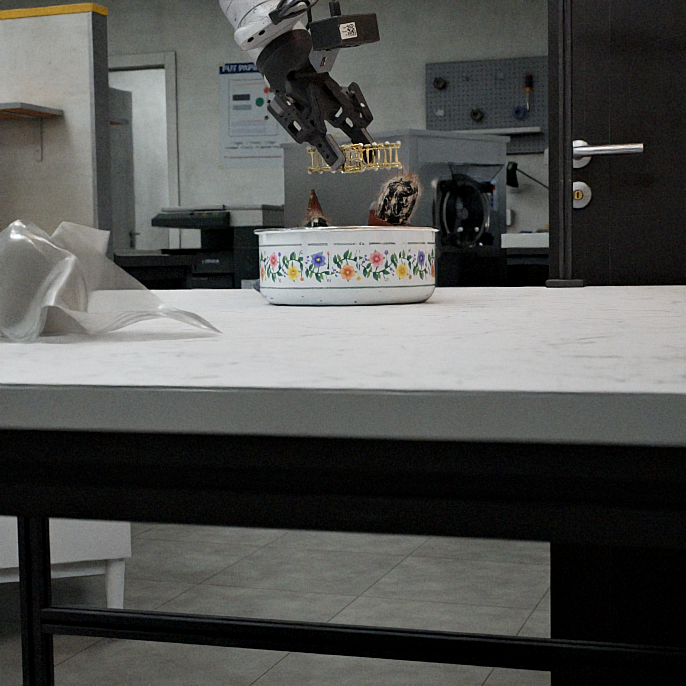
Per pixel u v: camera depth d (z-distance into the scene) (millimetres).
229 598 3227
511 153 6771
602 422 506
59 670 2681
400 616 3042
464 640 2120
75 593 3299
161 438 572
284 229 1410
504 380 556
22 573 2347
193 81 7346
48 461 590
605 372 586
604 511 519
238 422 550
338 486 560
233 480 574
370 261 1397
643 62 2196
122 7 7461
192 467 579
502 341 804
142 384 564
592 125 2238
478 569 3483
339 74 7054
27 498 593
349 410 536
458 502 536
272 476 569
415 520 541
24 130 4220
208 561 3624
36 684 2356
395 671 2640
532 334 868
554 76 2258
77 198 4172
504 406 517
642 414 502
